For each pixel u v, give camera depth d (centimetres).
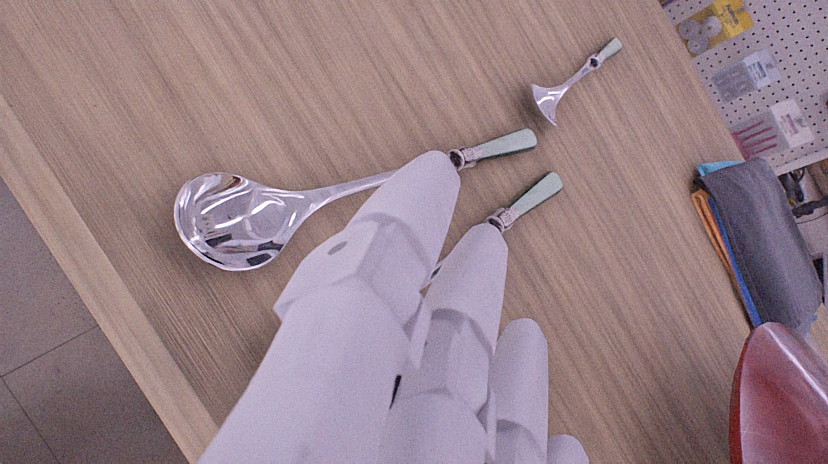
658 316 33.0
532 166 29.1
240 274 15.6
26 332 72.5
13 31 13.8
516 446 8.3
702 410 32.6
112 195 14.0
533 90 29.0
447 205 8.8
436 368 7.1
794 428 24.0
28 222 77.1
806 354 30.3
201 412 13.7
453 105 26.0
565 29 39.2
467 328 8.3
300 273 6.6
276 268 16.5
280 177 17.7
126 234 13.9
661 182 41.5
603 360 27.1
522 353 10.0
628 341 29.5
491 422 7.6
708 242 44.0
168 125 15.7
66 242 13.7
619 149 38.1
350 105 21.2
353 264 5.9
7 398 68.8
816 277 51.9
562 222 29.1
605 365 27.0
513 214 24.4
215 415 13.8
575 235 29.6
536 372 9.8
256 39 19.1
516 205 25.1
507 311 23.3
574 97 36.0
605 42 44.1
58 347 74.3
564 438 10.5
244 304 15.4
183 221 13.8
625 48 47.0
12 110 13.1
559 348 24.9
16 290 73.4
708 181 44.5
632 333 30.1
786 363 27.4
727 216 43.8
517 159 28.3
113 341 14.6
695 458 29.9
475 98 27.6
